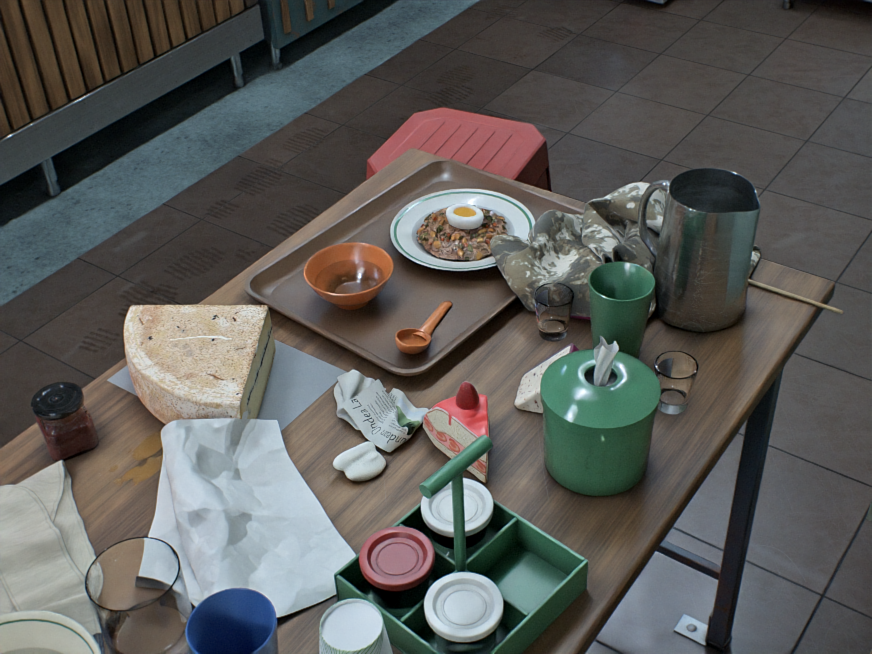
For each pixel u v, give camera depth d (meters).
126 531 1.183
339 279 1.485
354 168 3.198
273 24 3.542
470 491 1.125
